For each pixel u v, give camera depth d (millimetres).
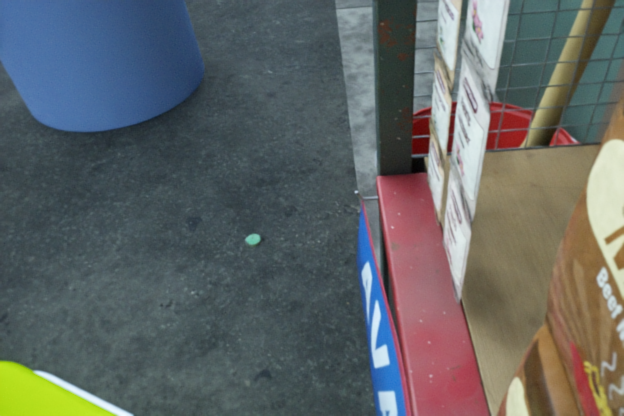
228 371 858
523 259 457
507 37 1236
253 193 1154
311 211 1105
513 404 233
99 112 1312
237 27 1716
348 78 1459
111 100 1297
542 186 518
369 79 1449
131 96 1312
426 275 451
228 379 848
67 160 1277
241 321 926
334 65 1513
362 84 1433
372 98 1383
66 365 879
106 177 1223
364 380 834
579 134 911
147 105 1350
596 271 137
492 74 269
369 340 538
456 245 387
